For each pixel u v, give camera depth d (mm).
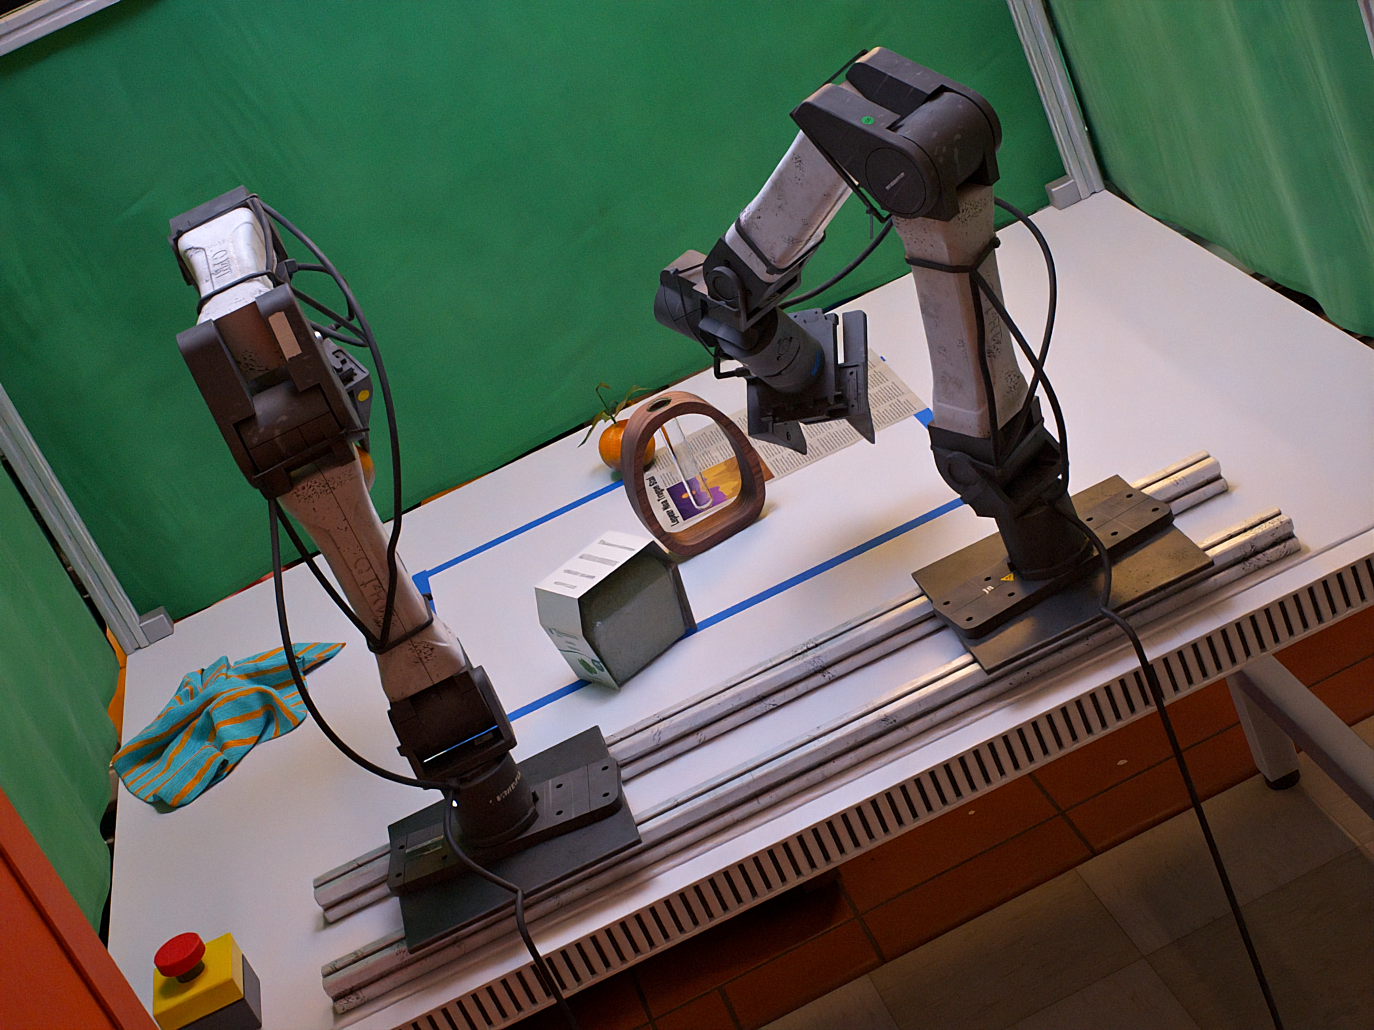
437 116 2419
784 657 1863
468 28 2387
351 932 1818
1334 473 1827
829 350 1944
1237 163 2133
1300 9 1825
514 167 2456
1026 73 2541
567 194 2476
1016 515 1737
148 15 2314
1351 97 1801
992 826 3060
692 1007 2977
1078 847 2944
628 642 1989
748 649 1963
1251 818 2870
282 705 2188
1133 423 2042
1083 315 2291
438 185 2448
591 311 2536
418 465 2557
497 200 2467
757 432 1982
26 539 2379
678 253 2525
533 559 2310
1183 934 2731
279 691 2268
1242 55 1975
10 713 2014
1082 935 2804
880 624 1849
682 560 2169
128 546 2515
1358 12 1731
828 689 1850
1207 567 1718
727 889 1701
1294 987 2577
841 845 1712
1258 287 2184
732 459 2327
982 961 2837
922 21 2489
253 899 1929
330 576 2488
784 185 1716
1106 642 1742
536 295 2518
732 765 1807
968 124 1605
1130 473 1964
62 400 2436
